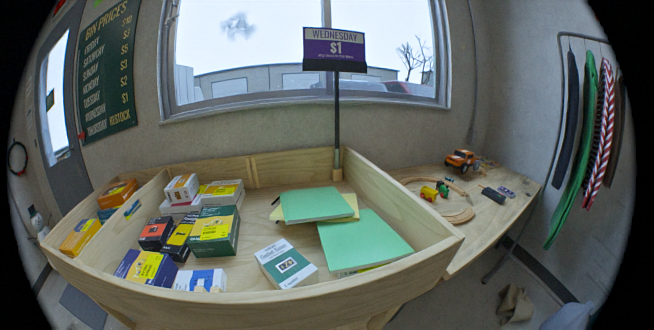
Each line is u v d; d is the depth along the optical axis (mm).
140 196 384
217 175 653
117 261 210
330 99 663
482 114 950
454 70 762
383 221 423
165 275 244
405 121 809
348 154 693
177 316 143
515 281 531
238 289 290
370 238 354
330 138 753
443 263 232
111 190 371
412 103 748
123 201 377
